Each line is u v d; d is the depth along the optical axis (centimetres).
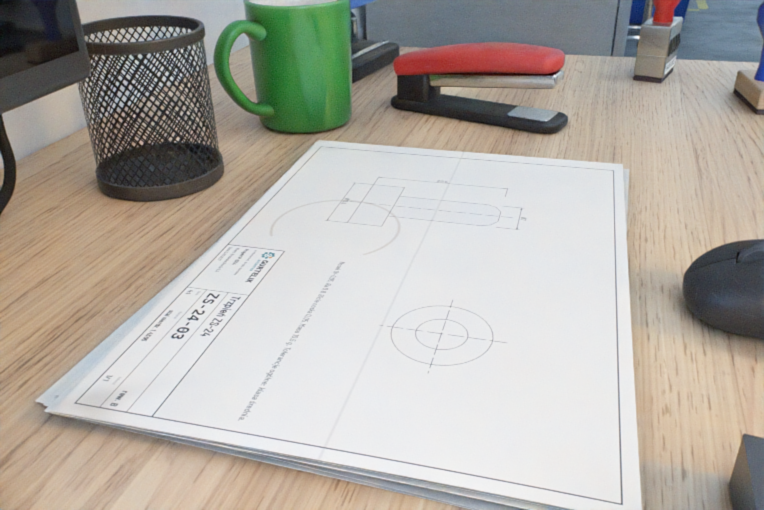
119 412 27.0
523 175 45.8
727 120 56.5
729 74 67.7
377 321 31.8
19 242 40.9
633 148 51.8
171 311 32.9
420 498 24.1
